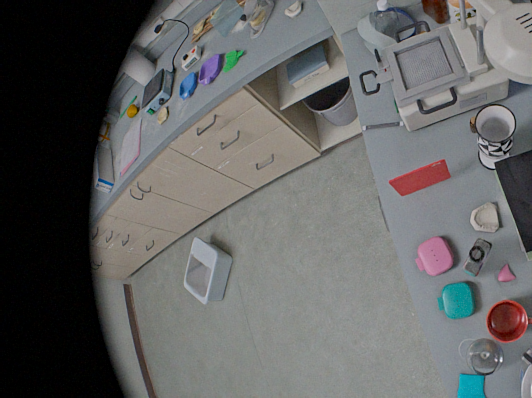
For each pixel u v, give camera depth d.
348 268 1.716
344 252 1.728
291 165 1.650
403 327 1.672
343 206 1.761
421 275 0.851
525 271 0.849
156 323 1.673
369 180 1.778
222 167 1.324
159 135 0.898
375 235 1.737
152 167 0.980
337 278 1.710
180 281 1.717
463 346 0.826
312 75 1.246
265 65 0.923
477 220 0.847
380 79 0.791
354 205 1.761
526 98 0.911
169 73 0.897
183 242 1.754
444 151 0.894
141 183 1.002
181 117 0.903
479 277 0.848
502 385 0.810
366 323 1.676
